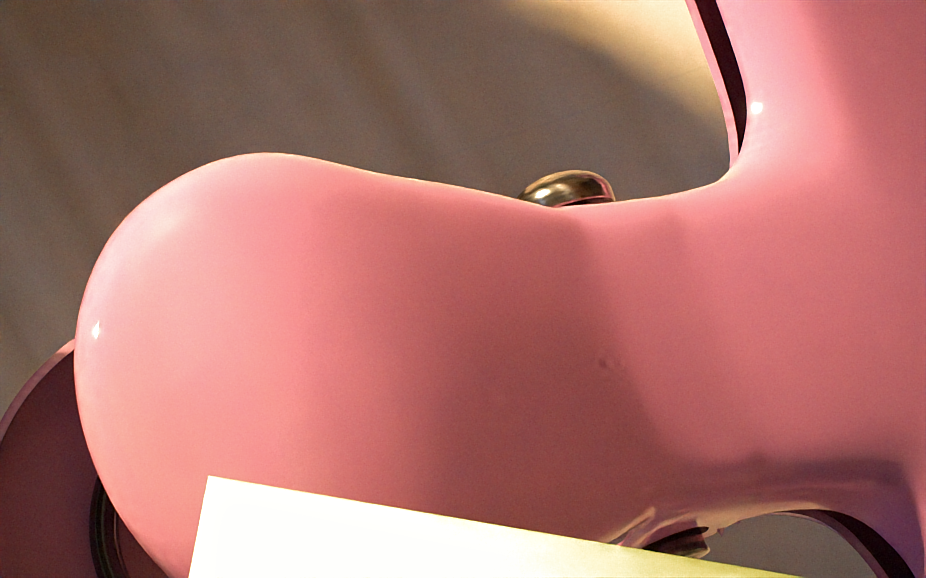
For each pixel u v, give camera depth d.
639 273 0.163
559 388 0.154
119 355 0.140
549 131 0.341
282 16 0.346
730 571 0.078
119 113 0.343
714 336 0.164
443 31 0.345
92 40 0.345
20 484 0.169
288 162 0.149
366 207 0.150
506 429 0.149
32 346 0.334
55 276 0.336
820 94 0.176
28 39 0.345
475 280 0.153
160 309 0.141
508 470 0.148
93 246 0.337
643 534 0.161
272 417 0.140
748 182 0.171
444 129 0.342
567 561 0.077
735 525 0.327
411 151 0.341
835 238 0.172
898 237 0.174
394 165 0.340
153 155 0.341
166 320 0.141
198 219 0.144
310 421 0.141
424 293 0.149
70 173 0.340
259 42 0.345
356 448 0.142
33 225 0.338
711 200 0.169
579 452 0.153
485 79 0.344
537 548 0.077
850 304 0.170
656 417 0.159
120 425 0.138
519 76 0.344
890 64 0.180
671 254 0.165
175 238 0.143
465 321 0.150
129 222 0.144
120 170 0.340
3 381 0.333
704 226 0.167
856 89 0.177
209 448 0.139
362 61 0.344
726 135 0.341
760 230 0.169
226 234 0.144
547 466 0.151
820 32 0.178
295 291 0.144
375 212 0.150
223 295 0.142
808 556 0.326
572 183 0.168
